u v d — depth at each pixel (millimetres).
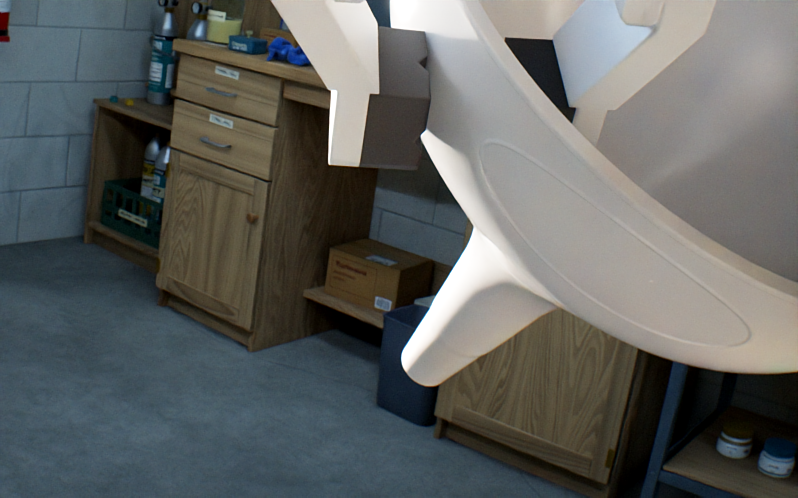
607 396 2203
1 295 3101
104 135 3789
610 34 155
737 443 2162
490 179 159
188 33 3701
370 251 3108
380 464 2350
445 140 167
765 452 2102
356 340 3180
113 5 3857
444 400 2492
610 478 2192
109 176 3830
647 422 2310
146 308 3208
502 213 159
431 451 2448
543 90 159
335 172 3152
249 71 2993
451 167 168
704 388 2555
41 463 2114
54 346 2782
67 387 2532
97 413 2414
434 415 2602
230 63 3020
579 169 144
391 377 2659
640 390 2224
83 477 2088
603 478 2189
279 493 2151
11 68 3543
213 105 3086
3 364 2598
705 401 2549
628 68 150
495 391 2403
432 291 3134
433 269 3136
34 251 3589
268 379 2787
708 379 2550
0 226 3578
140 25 3969
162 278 3209
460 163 164
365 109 156
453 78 162
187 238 3145
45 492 1993
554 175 148
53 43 3669
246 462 2279
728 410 2454
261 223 2934
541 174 150
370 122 158
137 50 3974
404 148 161
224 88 3058
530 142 150
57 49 3686
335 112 157
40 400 2428
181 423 2435
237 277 2996
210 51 3079
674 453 2262
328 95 2819
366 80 153
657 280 145
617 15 156
